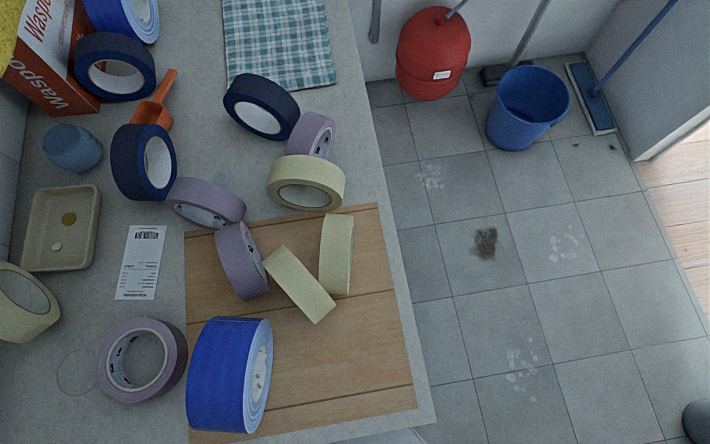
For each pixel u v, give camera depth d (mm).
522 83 1607
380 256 605
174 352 524
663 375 1386
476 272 1510
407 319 574
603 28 1723
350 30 755
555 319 1451
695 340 1425
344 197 639
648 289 1487
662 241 1550
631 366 1396
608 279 1500
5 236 607
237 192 642
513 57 1689
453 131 1719
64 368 552
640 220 1580
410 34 1373
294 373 549
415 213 1591
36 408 535
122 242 614
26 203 636
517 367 1395
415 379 547
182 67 727
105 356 523
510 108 1741
